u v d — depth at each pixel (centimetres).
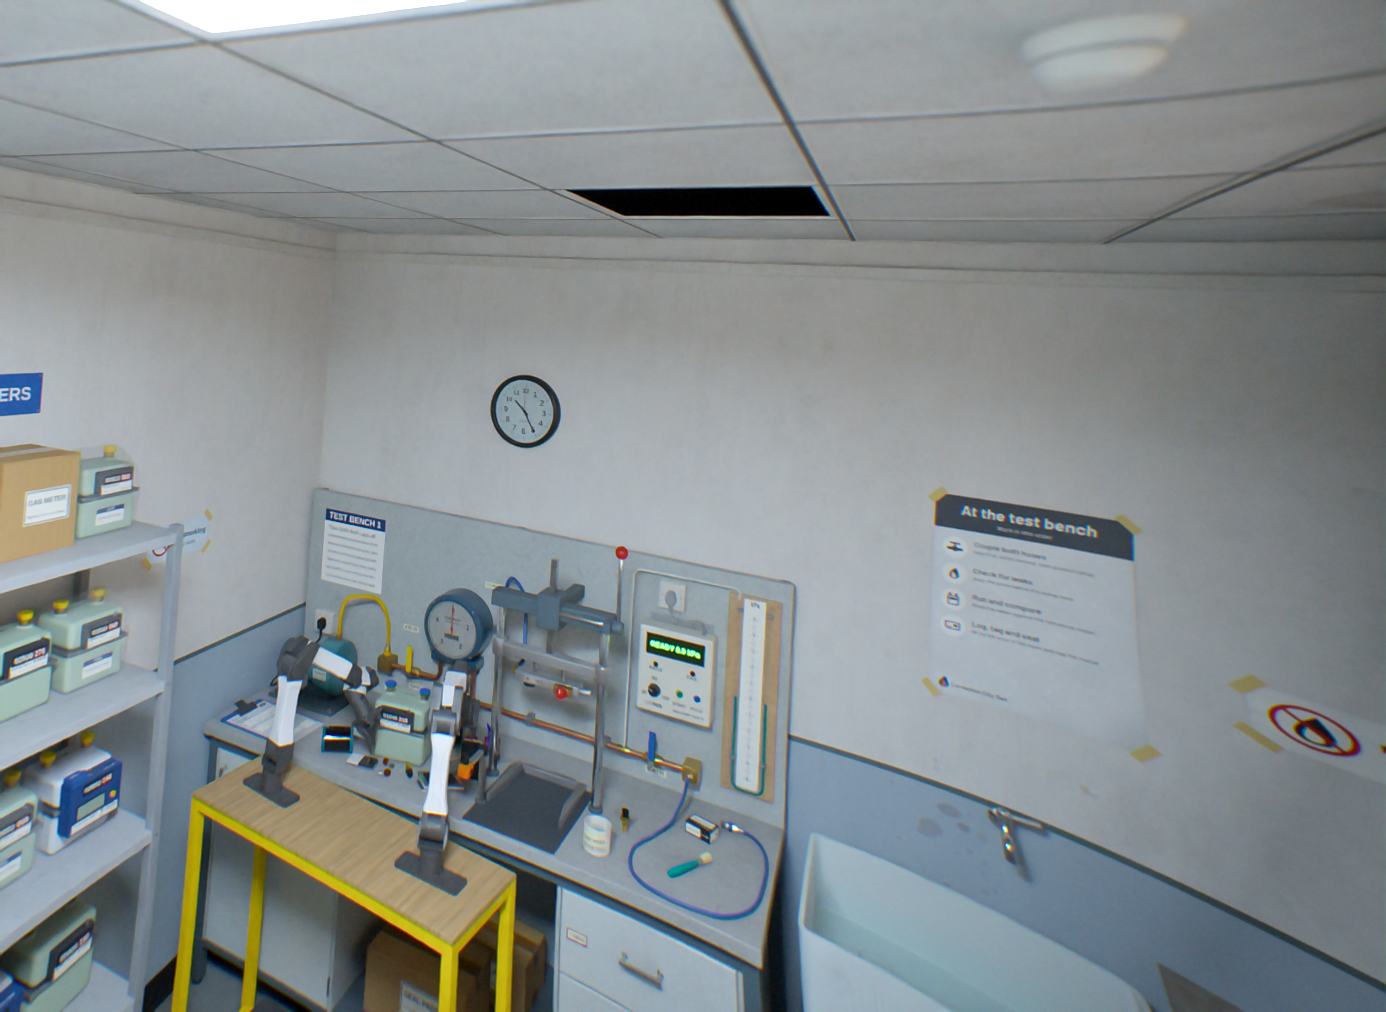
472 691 334.6
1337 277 238.6
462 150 169.4
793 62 104.1
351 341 380.9
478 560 340.4
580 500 328.0
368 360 376.2
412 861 248.8
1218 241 245.6
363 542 366.3
